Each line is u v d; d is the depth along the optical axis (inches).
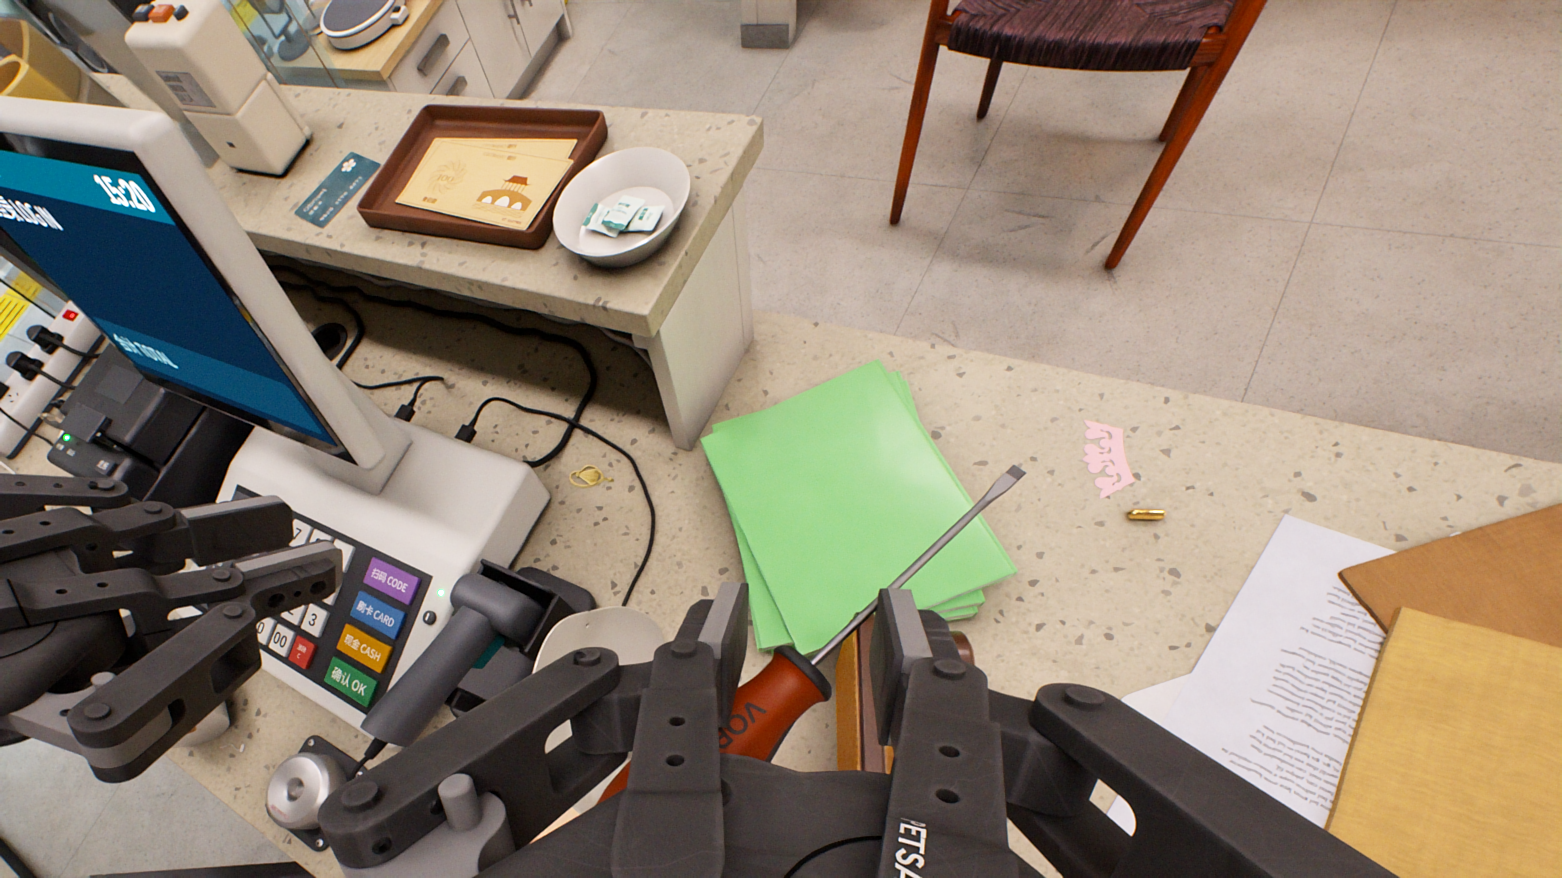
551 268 17.19
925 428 19.86
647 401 23.20
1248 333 52.40
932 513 17.47
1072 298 57.68
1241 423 17.34
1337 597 15.45
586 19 92.41
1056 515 17.93
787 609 17.75
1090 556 17.34
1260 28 61.11
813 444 19.16
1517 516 14.89
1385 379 48.49
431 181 19.64
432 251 18.83
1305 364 50.42
